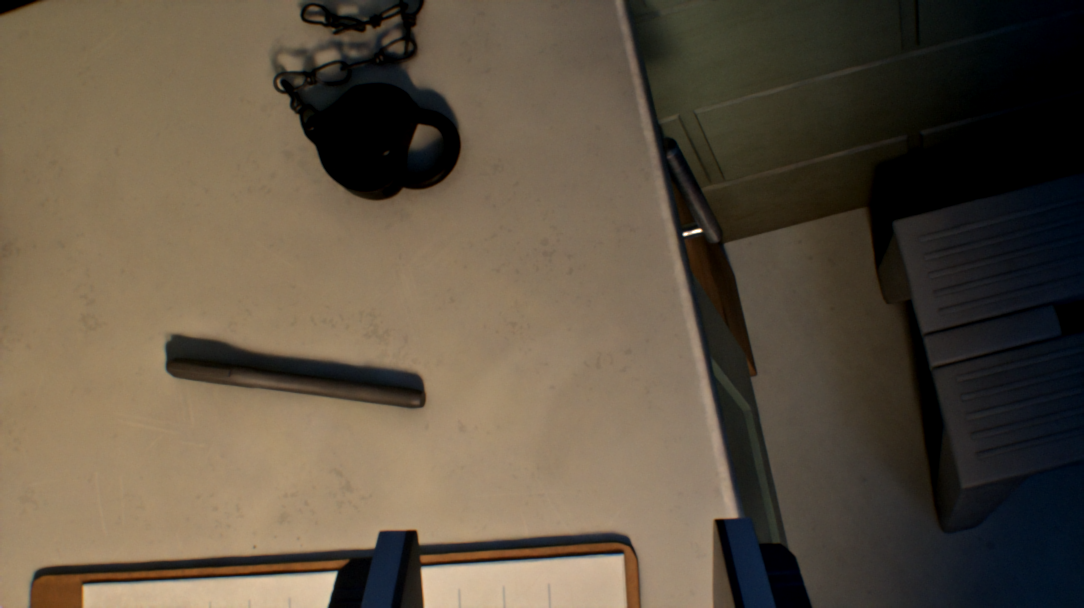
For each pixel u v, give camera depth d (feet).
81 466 2.328
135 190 2.430
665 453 2.083
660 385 2.110
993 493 4.241
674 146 2.455
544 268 2.201
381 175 2.258
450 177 2.280
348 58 2.382
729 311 4.569
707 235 2.916
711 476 2.058
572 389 2.143
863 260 5.085
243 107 2.413
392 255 2.273
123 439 2.319
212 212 2.378
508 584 2.076
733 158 4.395
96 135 2.480
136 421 2.321
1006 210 4.211
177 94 2.455
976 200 4.244
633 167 2.204
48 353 2.397
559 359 2.160
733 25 3.502
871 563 4.824
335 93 2.372
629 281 2.161
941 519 4.701
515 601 2.067
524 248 2.218
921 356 4.950
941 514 4.675
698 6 3.370
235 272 2.339
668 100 3.875
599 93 2.249
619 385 2.126
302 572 2.168
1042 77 4.205
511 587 2.074
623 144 2.217
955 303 4.185
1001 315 4.154
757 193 4.745
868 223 5.113
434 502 2.155
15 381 2.402
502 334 2.193
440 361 2.208
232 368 2.263
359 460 2.203
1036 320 4.111
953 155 4.738
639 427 2.103
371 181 2.259
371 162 2.267
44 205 2.473
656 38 3.496
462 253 2.242
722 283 4.572
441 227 2.263
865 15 3.578
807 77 3.927
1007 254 4.175
